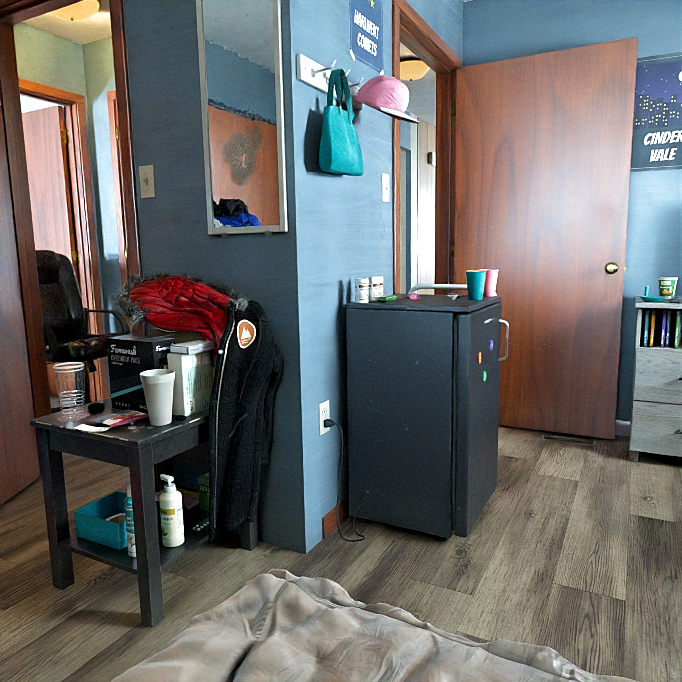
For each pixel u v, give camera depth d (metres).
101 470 2.709
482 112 3.061
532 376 3.135
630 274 2.958
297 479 1.889
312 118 1.801
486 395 2.062
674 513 2.163
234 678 0.550
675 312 2.846
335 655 0.572
